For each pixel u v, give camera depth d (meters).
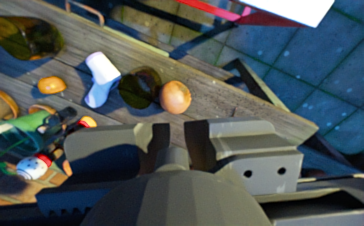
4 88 0.456
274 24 0.356
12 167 0.510
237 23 0.794
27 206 0.053
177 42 1.046
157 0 0.932
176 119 0.400
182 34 1.012
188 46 1.047
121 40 0.311
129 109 0.410
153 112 0.401
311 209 0.051
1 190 0.454
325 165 0.838
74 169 0.056
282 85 1.077
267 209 0.052
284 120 0.344
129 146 0.055
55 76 0.394
